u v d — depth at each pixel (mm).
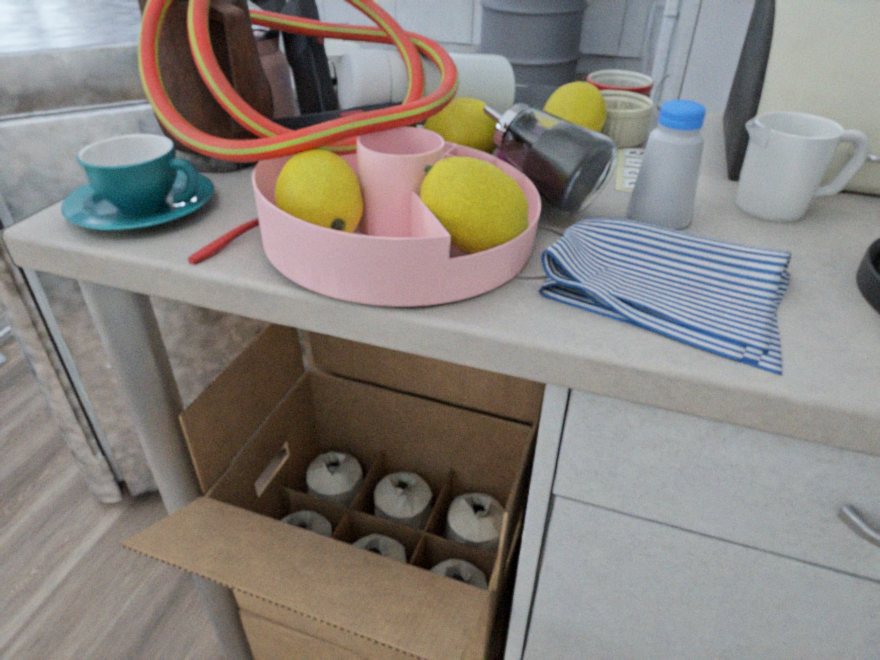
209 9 602
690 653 633
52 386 1187
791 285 515
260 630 962
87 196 617
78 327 1141
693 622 604
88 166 558
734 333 456
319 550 720
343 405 1025
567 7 3489
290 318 520
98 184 568
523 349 458
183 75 634
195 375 1306
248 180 683
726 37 1398
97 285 624
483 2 3647
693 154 557
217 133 664
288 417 973
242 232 569
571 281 488
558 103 699
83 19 1094
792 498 481
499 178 481
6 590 1263
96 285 624
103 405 1249
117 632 1195
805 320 474
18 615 1221
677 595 589
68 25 1051
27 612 1226
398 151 570
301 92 768
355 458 1093
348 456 1049
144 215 603
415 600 657
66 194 1014
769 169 584
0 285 1054
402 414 987
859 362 434
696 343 447
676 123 546
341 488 996
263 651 1005
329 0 4761
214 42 625
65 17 1108
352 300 479
